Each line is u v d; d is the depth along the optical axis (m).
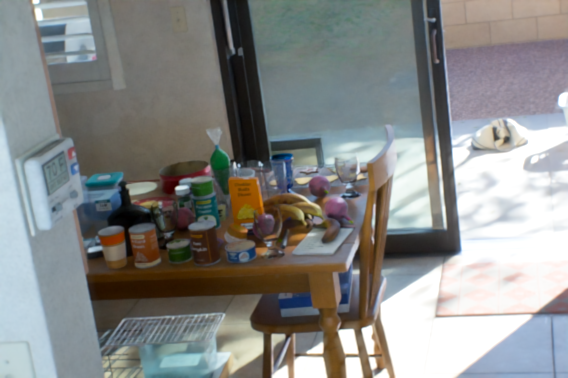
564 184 5.579
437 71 4.622
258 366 4.031
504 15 9.385
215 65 4.764
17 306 1.386
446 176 4.762
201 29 4.725
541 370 3.723
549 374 3.690
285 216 3.218
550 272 4.503
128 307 4.760
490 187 5.690
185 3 4.703
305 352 4.091
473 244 4.926
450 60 9.111
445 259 4.804
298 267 2.921
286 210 3.181
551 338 3.942
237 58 4.859
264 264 2.956
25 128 1.363
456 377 3.750
